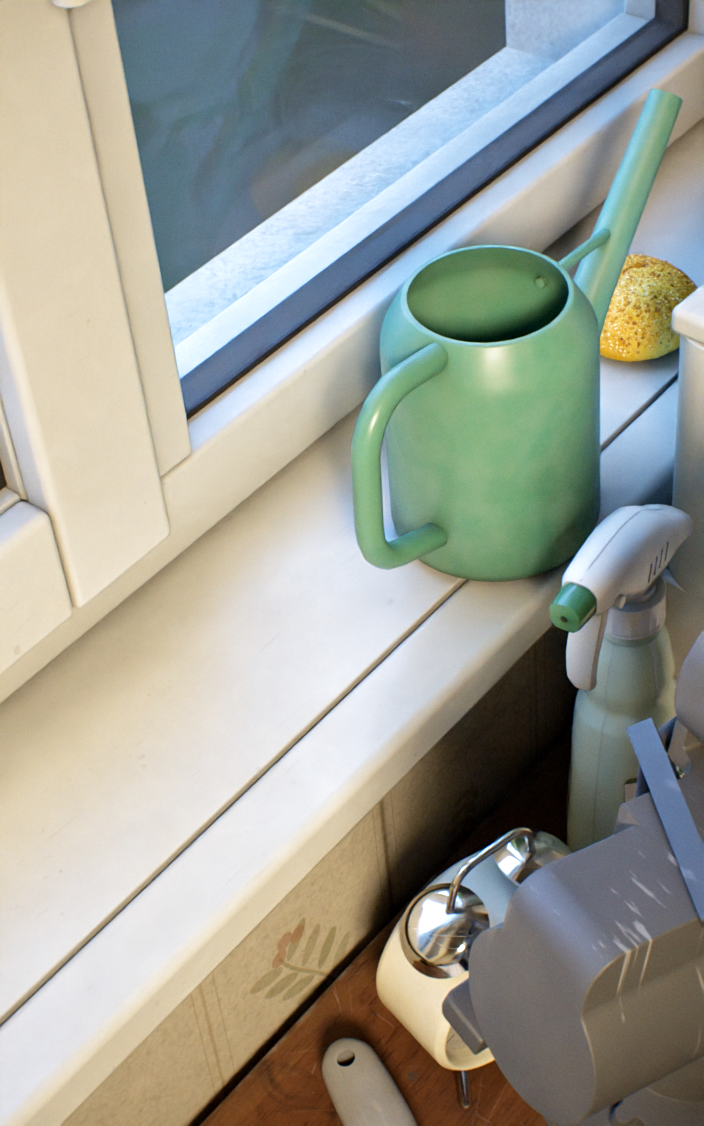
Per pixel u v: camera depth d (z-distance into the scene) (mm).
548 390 826
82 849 807
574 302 835
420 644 877
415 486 878
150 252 820
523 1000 517
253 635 891
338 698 860
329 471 972
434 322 906
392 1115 839
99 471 817
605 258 923
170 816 816
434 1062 899
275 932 901
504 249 871
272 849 798
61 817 820
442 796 987
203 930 772
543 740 1062
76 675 882
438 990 819
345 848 923
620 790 889
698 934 504
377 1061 863
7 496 813
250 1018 917
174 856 803
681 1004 508
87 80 749
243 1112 888
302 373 947
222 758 837
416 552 864
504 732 1016
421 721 847
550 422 838
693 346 834
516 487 857
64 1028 742
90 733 855
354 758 830
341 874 931
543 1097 522
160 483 856
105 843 808
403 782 944
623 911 498
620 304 1001
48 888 793
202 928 772
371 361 992
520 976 514
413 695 854
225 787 825
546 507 870
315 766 829
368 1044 874
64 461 796
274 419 944
